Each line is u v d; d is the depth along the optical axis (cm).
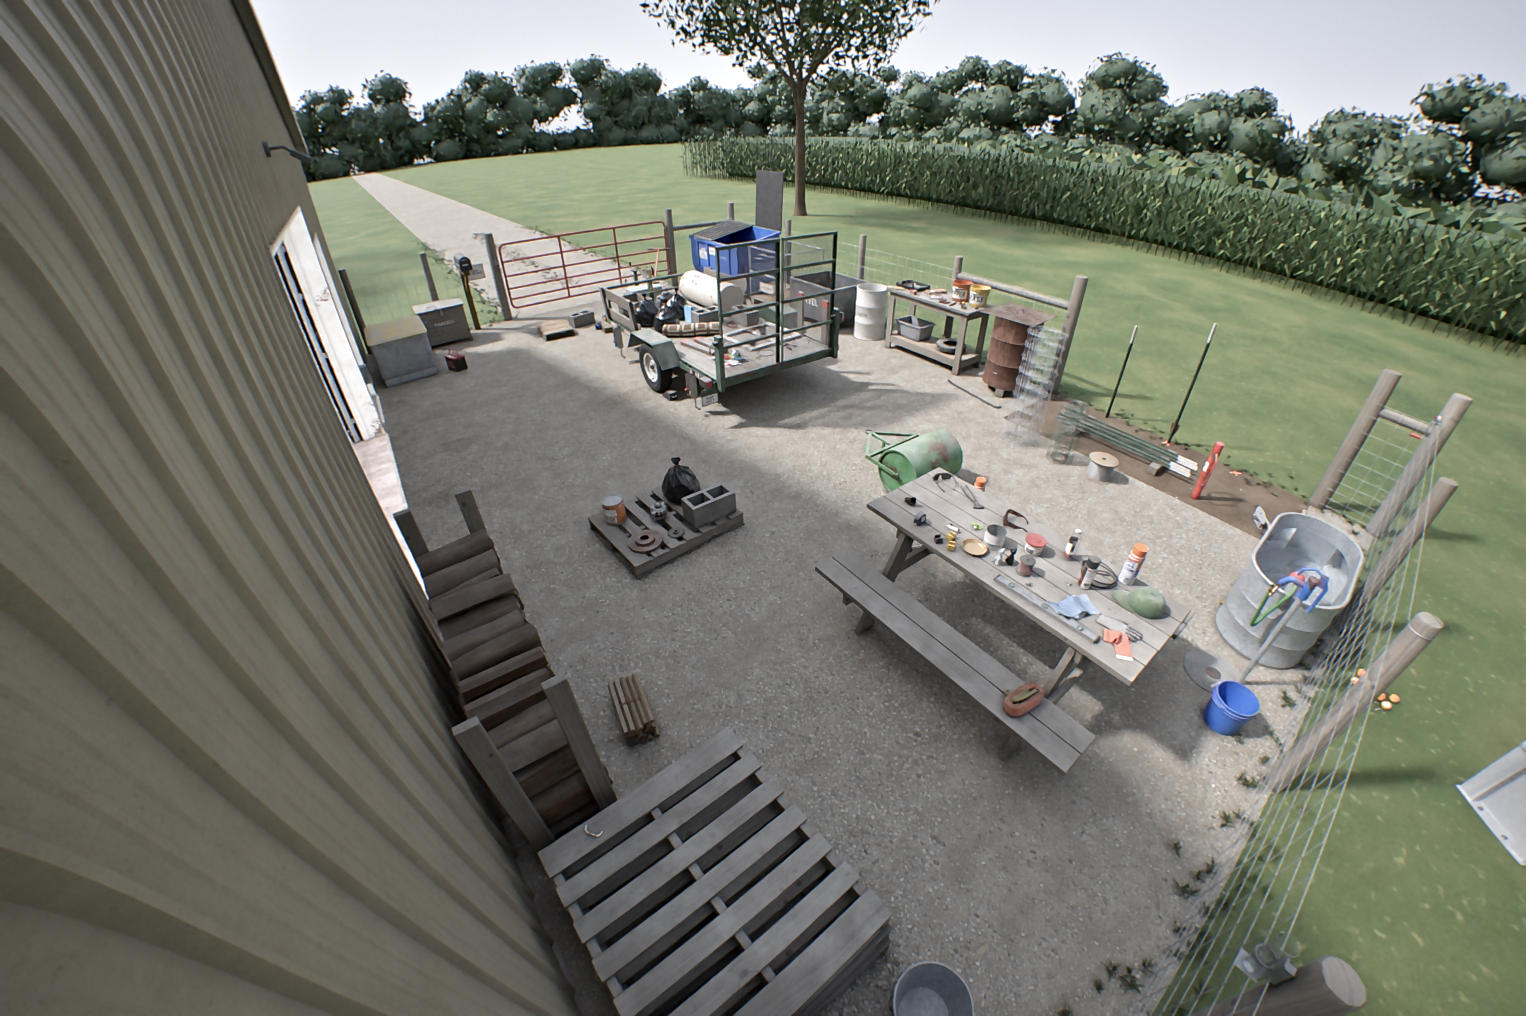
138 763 47.4
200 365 102.0
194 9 208.1
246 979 47.7
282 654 98.1
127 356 74.1
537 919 217.7
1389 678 210.1
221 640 72.7
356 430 596.5
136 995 36.4
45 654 41.4
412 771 152.3
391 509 472.7
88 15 100.5
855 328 832.1
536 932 203.1
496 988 121.7
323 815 84.6
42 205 63.4
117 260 79.6
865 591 336.5
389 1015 67.4
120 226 82.6
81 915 35.1
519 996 131.9
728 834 226.6
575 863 223.6
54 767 37.9
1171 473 533.1
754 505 480.9
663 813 244.9
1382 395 414.3
